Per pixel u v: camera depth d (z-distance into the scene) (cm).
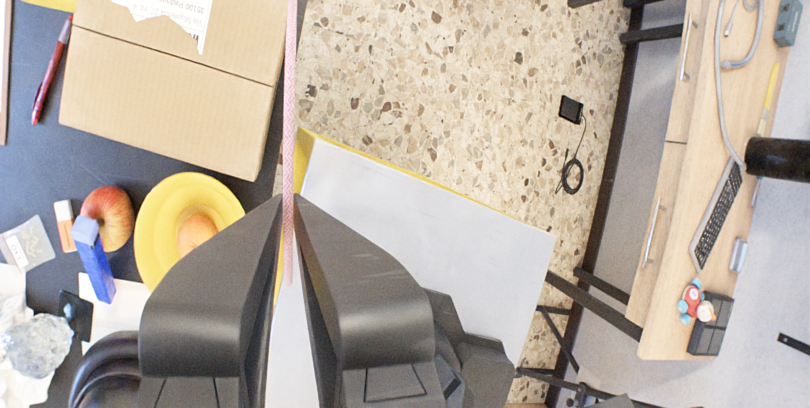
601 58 162.7
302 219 11.5
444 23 139.0
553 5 151.2
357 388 7.0
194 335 6.3
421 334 7.6
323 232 10.6
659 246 99.0
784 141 86.8
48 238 47.4
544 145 160.2
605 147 171.0
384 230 60.7
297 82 127.3
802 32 95.6
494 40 145.9
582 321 172.7
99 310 51.3
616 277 157.7
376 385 7.1
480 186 154.0
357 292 7.8
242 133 44.4
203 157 43.5
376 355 7.3
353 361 7.2
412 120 141.4
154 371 6.1
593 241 172.7
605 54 163.1
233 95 43.4
